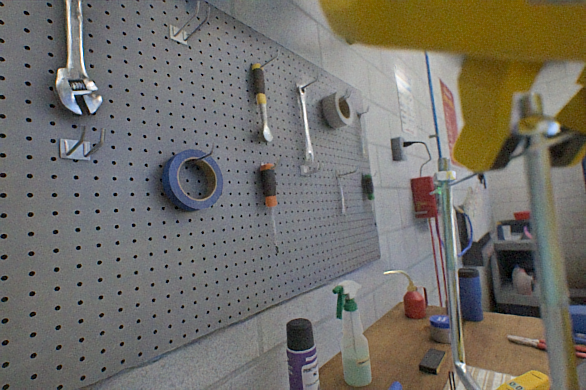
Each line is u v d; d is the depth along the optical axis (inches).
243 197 26.07
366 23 2.92
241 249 25.16
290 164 31.77
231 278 24.00
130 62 19.86
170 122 21.56
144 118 20.12
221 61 26.07
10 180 14.56
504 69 3.88
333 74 43.85
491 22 3.10
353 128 44.62
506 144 4.64
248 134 27.50
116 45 19.29
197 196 22.52
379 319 44.77
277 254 28.48
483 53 3.37
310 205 33.65
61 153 16.19
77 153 16.77
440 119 97.30
